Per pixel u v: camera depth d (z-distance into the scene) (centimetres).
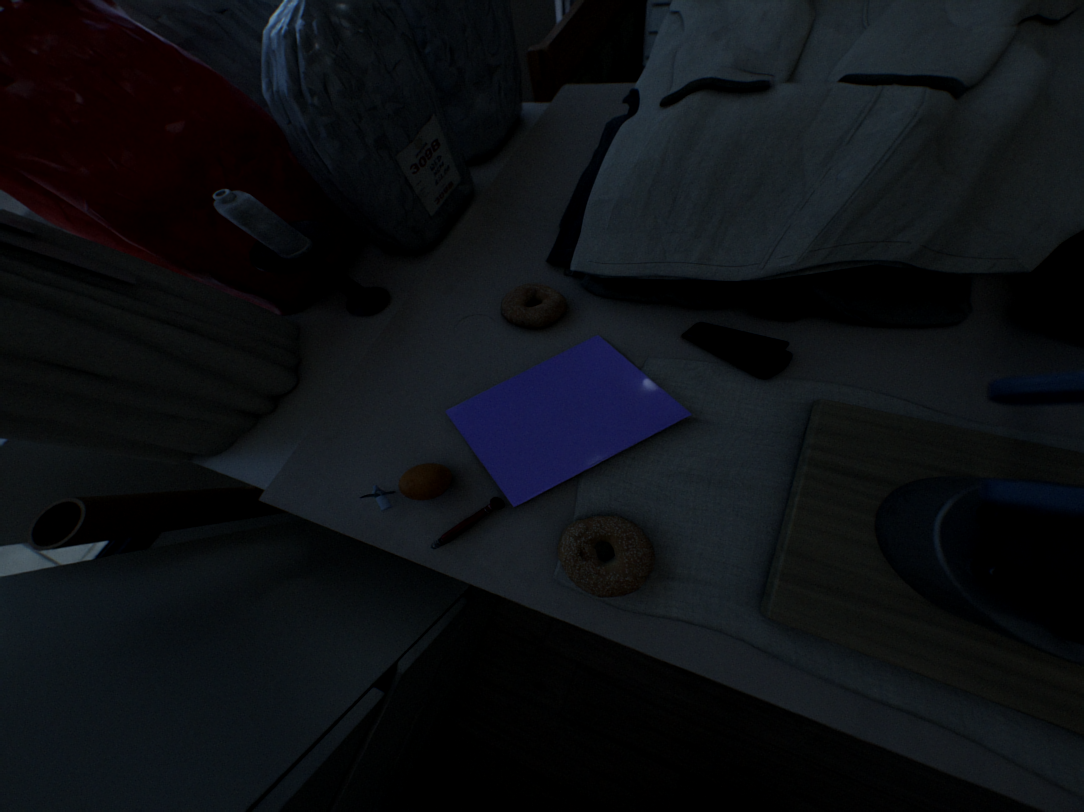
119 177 29.1
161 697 25.0
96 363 26.9
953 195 21.2
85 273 27.2
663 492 28.3
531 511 29.3
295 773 22.5
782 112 21.8
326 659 32.7
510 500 28.7
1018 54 22.3
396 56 33.1
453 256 44.3
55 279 25.5
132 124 28.8
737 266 27.7
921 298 30.9
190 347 32.4
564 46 63.2
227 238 36.4
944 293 30.7
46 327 24.1
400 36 32.7
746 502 27.0
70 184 27.8
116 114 28.1
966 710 20.5
